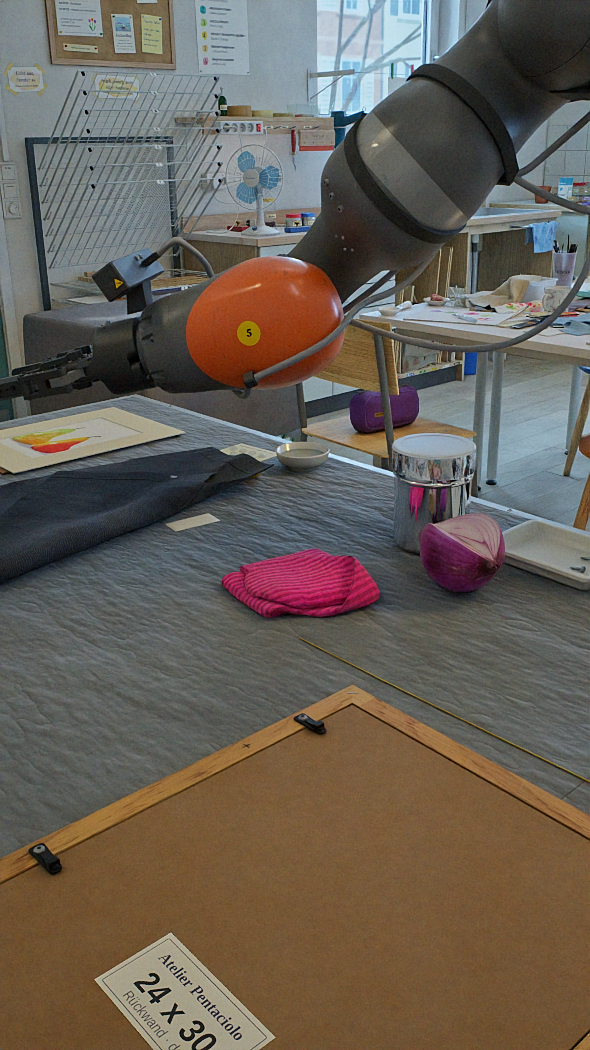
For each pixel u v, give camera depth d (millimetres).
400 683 665
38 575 843
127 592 808
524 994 403
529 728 611
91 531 887
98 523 898
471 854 484
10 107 3838
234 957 424
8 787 563
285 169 4851
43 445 1202
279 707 639
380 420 2802
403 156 835
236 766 556
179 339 934
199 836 500
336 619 756
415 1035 386
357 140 861
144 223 4389
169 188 4134
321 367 935
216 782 542
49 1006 401
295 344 905
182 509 978
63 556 862
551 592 795
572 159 6113
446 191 847
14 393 994
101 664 696
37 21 3819
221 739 605
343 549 887
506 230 5309
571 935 433
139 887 466
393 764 555
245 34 4480
